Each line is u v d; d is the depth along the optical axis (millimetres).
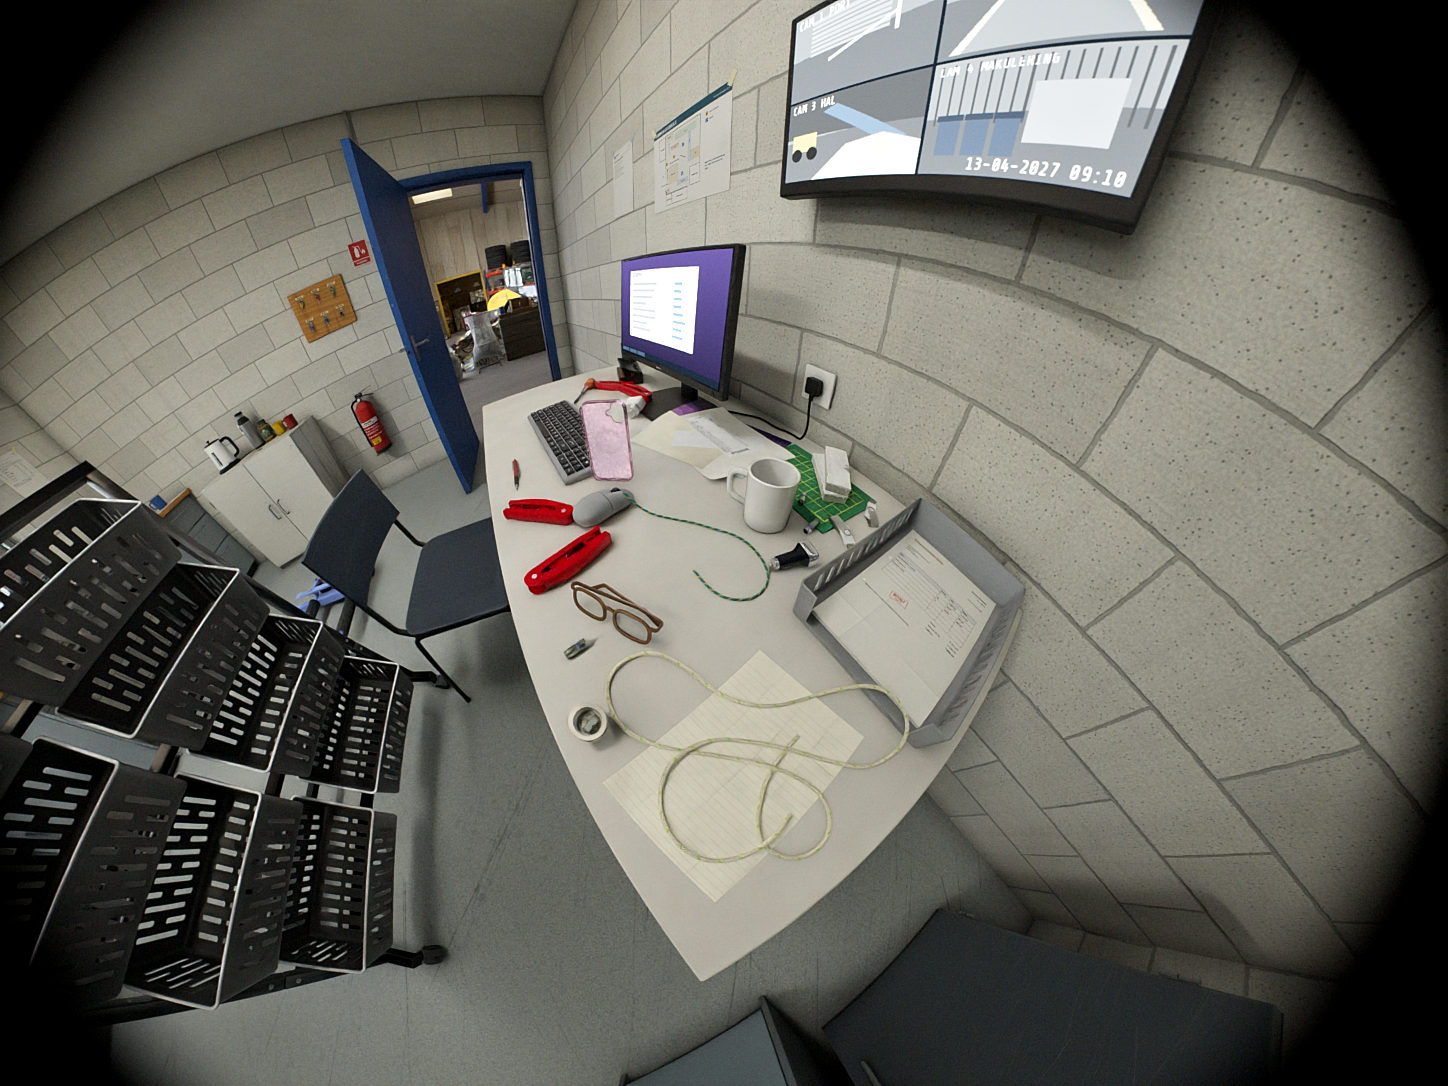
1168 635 169
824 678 353
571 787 808
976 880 499
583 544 483
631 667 363
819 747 297
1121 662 237
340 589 465
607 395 921
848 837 227
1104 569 252
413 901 439
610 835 234
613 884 610
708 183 510
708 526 516
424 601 732
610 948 471
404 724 695
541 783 804
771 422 788
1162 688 174
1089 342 179
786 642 387
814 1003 345
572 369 2384
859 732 305
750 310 680
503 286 10515
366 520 628
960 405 392
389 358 1409
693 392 824
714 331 527
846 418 619
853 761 283
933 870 562
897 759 277
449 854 579
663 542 497
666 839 235
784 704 329
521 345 4382
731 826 245
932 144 150
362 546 595
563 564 437
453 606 729
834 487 545
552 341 2103
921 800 732
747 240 552
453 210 7108
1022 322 242
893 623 389
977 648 357
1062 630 333
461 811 687
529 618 401
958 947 302
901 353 438
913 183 201
